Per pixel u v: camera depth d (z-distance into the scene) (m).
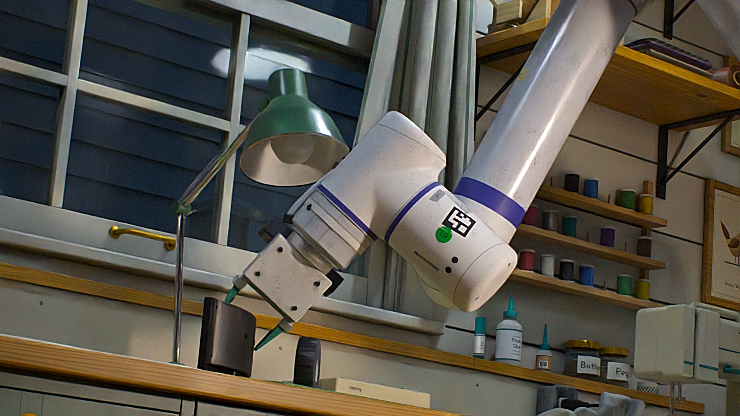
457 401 2.799
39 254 2.417
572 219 3.075
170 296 2.548
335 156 2.250
